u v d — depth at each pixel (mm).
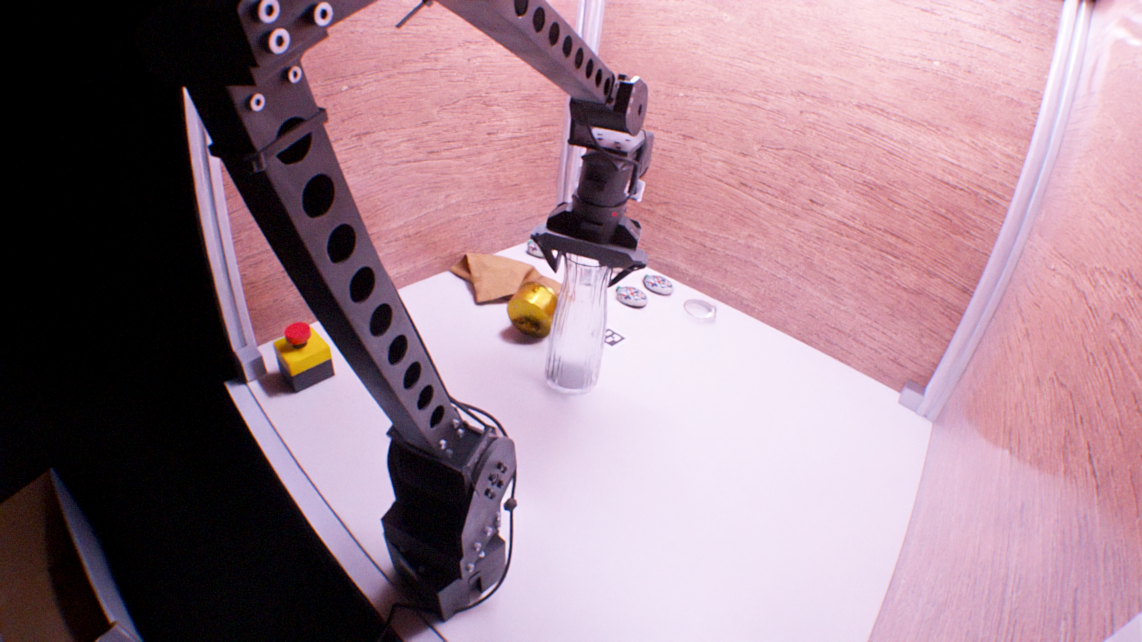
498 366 767
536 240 631
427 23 704
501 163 980
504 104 913
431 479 381
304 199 206
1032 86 494
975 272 661
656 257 1085
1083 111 384
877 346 824
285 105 148
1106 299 245
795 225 856
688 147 939
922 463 667
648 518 563
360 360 257
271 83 138
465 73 811
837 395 797
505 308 905
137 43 119
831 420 741
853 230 787
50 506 831
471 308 892
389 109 734
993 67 527
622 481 607
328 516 503
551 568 494
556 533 533
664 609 463
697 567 510
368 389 295
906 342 784
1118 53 273
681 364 825
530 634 427
